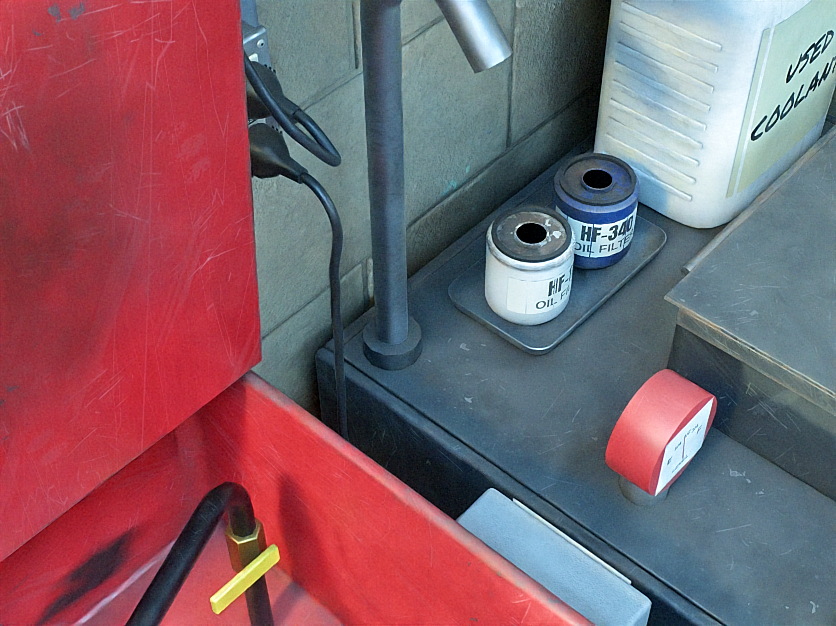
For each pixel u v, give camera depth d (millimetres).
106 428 774
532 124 1253
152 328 751
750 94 1097
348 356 1106
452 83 1106
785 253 1017
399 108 912
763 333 958
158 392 796
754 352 952
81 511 949
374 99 900
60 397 719
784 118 1175
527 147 1269
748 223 1041
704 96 1104
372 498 841
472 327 1129
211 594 1035
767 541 974
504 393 1076
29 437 718
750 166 1174
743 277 999
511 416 1059
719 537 976
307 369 1159
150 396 792
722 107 1104
